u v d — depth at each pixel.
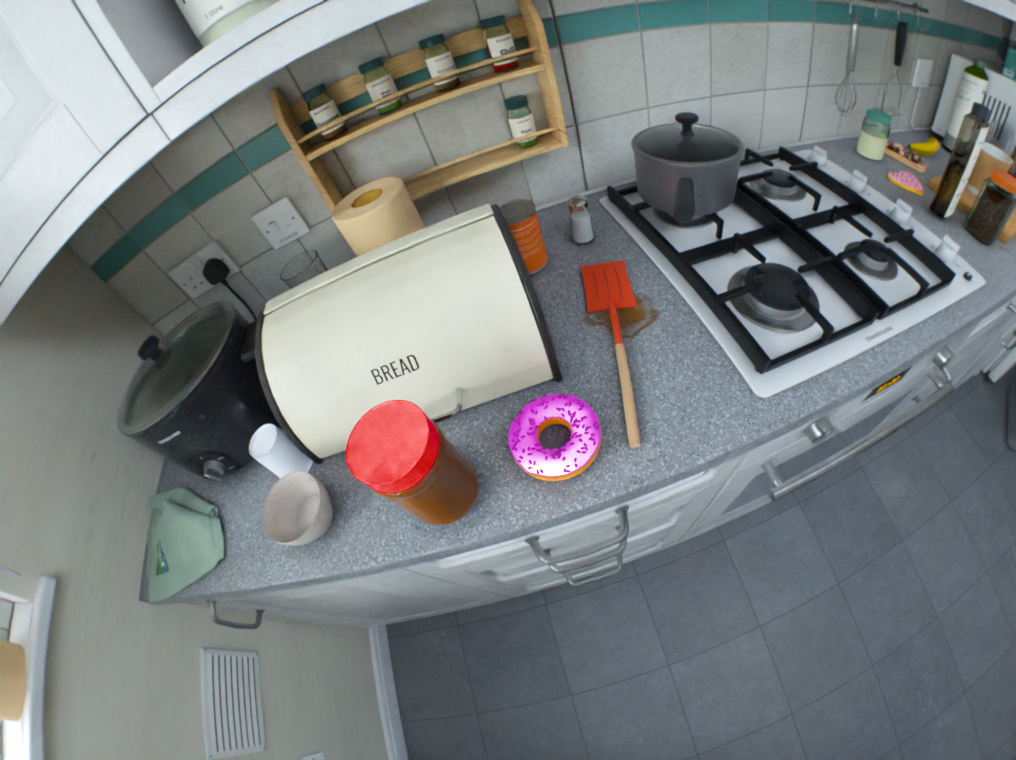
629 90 0.573
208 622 0.586
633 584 1.078
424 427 0.325
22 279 0.267
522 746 0.865
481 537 0.406
